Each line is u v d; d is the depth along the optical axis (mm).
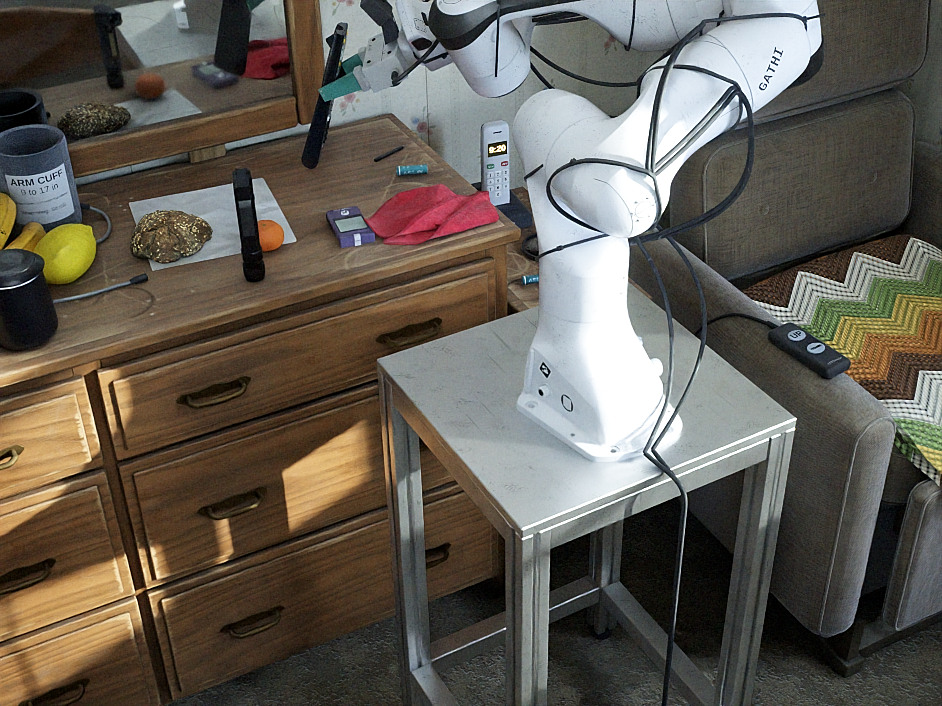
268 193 2036
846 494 1930
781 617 2369
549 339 1634
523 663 1642
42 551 1830
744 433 1641
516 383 1734
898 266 2354
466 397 1712
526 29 1810
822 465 1938
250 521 1983
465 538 2232
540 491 1560
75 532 1840
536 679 1677
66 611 1906
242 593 2053
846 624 2092
